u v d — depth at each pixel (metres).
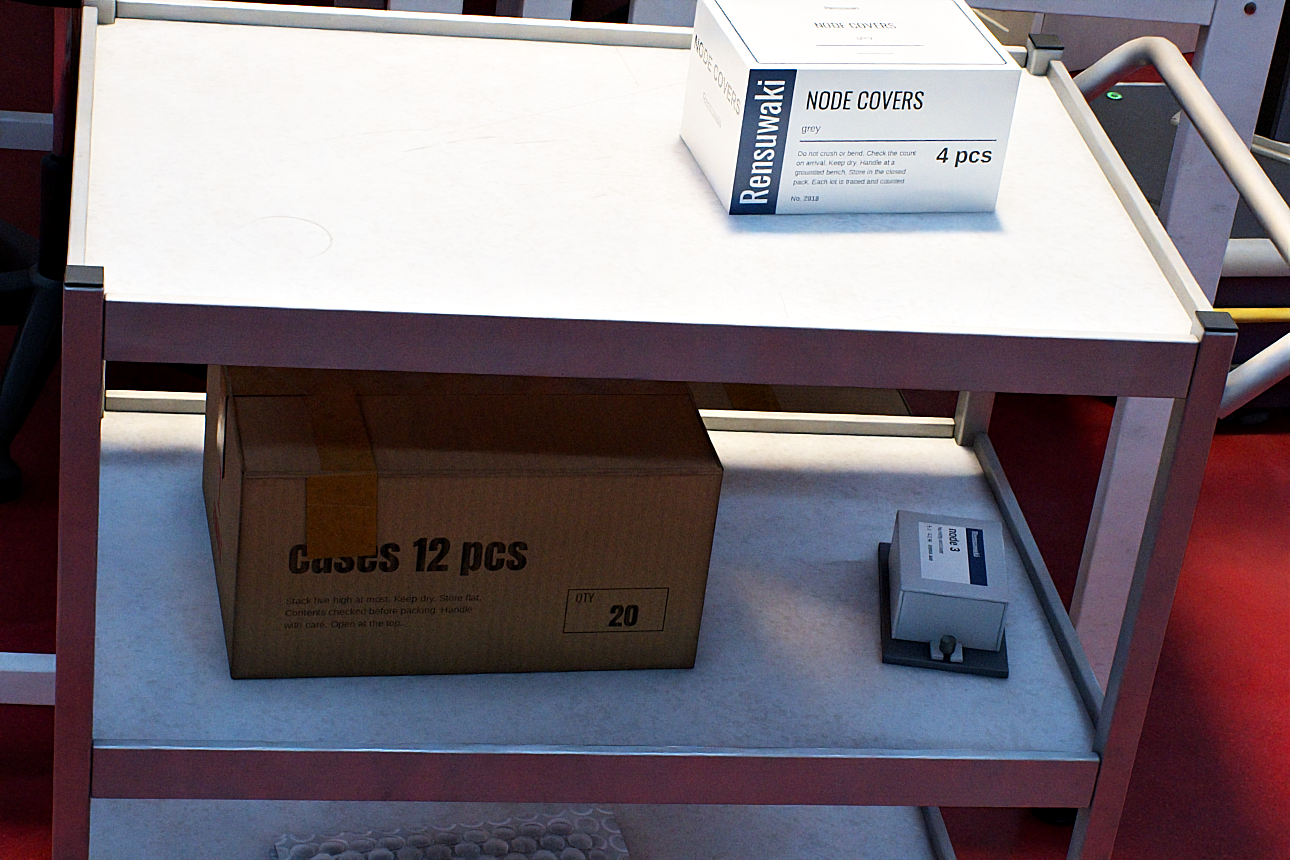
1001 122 2.099
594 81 2.250
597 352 1.911
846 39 2.089
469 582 2.120
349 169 2.072
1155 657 2.099
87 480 1.907
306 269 1.938
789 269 2.020
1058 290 2.042
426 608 2.123
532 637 2.155
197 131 2.094
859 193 2.099
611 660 2.180
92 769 2.024
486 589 2.126
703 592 2.167
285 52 2.228
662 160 2.145
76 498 1.912
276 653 2.116
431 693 2.137
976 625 2.244
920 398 3.664
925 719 2.182
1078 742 2.180
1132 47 2.365
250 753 2.035
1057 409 3.682
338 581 2.096
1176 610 3.318
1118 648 2.113
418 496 2.073
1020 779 2.140
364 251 1.969
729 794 2.110
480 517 2.093
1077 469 3.561
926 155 2.097
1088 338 1.957
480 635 2.145
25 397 3.231
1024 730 2.185
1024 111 2.298
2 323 3.381
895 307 1.991
